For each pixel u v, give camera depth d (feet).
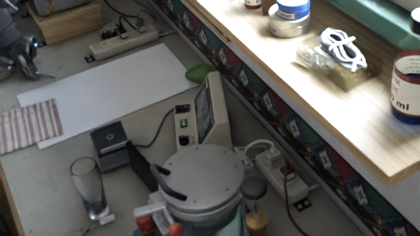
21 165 4.502
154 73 5.343
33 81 5.372
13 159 4.562
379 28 2.584
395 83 2.245
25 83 5.355
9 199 4.234
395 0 2.590
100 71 5.421
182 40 5.781
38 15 5.755
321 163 3.993
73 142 4.670
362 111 2.399
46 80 5.372
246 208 3.889
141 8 6.345
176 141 4.426
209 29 5.021
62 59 5.634
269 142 4.078
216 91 4.444
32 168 4.468
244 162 3.507
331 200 4.072
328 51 2.613
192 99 5.014
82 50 5.741
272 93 4.304
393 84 2.268
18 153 4.612
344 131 2.309
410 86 2.184
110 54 5.603
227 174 3.401
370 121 2.347
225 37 4.600
